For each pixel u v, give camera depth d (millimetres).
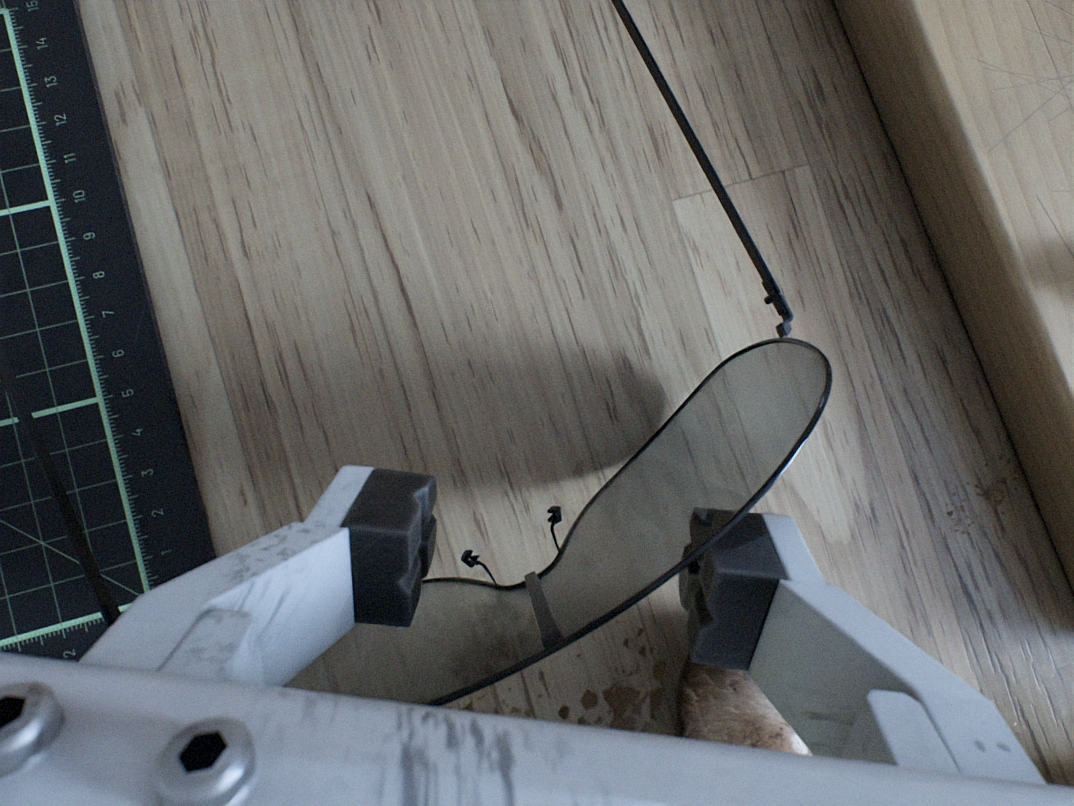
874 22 162
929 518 167
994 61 153
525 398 158
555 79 165
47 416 144
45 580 142
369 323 156
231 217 154
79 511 143
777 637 81
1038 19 155
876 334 169
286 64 158
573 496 158
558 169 163
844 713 73
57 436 144
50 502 143
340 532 80
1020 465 170
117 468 145
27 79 149
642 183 165
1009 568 168
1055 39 155
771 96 170
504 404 158
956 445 169
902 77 160
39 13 150
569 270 162
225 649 61
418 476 94
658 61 168
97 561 143
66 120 149
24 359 144
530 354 159
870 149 172
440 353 157
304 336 154
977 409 170
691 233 165
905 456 167
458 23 163
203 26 157
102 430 145
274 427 152
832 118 172
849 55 174
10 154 147
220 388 151
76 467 144
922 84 155
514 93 163
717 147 168
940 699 63
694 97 168
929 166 162
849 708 72
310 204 156
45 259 146
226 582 69
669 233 165
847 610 75
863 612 75
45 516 143
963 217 157
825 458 165
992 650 166
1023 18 155
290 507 151
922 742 58
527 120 163
